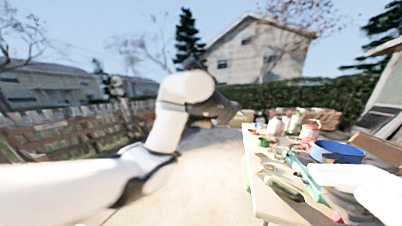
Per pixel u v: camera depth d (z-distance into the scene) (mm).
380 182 232
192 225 811
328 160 308
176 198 1025
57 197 110
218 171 1352
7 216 85
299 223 353
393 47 1920
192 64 205
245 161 1265
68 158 1644
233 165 1449
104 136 1947
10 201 89
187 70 217
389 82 1925
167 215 885
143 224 830
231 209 909
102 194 144
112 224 839
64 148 1506
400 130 1758
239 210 899
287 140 928
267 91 2884
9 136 1139
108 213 919
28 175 108
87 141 1732
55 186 112
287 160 640
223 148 1897
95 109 1913
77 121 1610
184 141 2240
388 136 1891
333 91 2479
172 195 1057
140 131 2488
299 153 636
